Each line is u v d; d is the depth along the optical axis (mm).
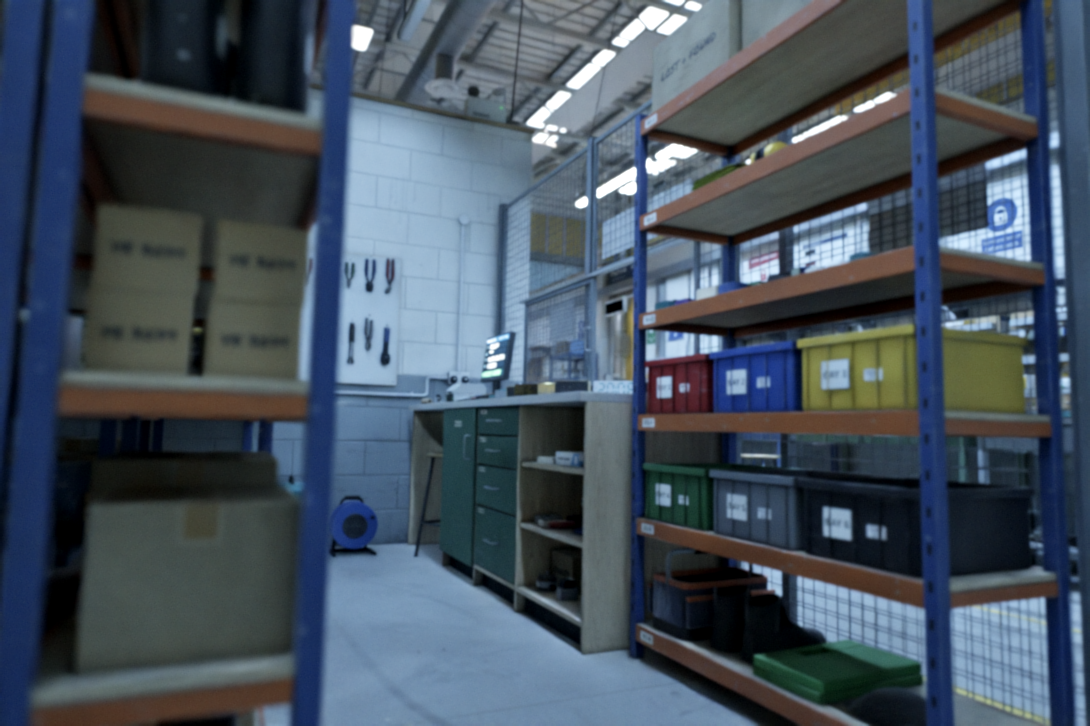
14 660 796
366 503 4733
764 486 1984
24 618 802
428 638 2678
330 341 965
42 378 826
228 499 973
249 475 1252
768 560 1927
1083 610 1649
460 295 5094
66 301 853
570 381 3058
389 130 4991
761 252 6914
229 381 914
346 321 4750
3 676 791
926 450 1519
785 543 1893
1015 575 1615
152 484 1191
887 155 1968
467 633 2754
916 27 1602
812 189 2254
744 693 1980
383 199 4935
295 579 970
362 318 4795
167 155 1095
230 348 978
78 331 1481
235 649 933
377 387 4821
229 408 910
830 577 1733
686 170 21340
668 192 3345
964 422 1553
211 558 928
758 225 2657
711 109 2520
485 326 5178
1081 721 2021
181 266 961
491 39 14542
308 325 4646
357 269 4806
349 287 4761
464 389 4669
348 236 4819
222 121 933
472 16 8385
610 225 3804
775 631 2111
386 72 15961
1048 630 1659
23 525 808
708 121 2618
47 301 834
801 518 1891
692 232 2730
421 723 1912
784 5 2086
